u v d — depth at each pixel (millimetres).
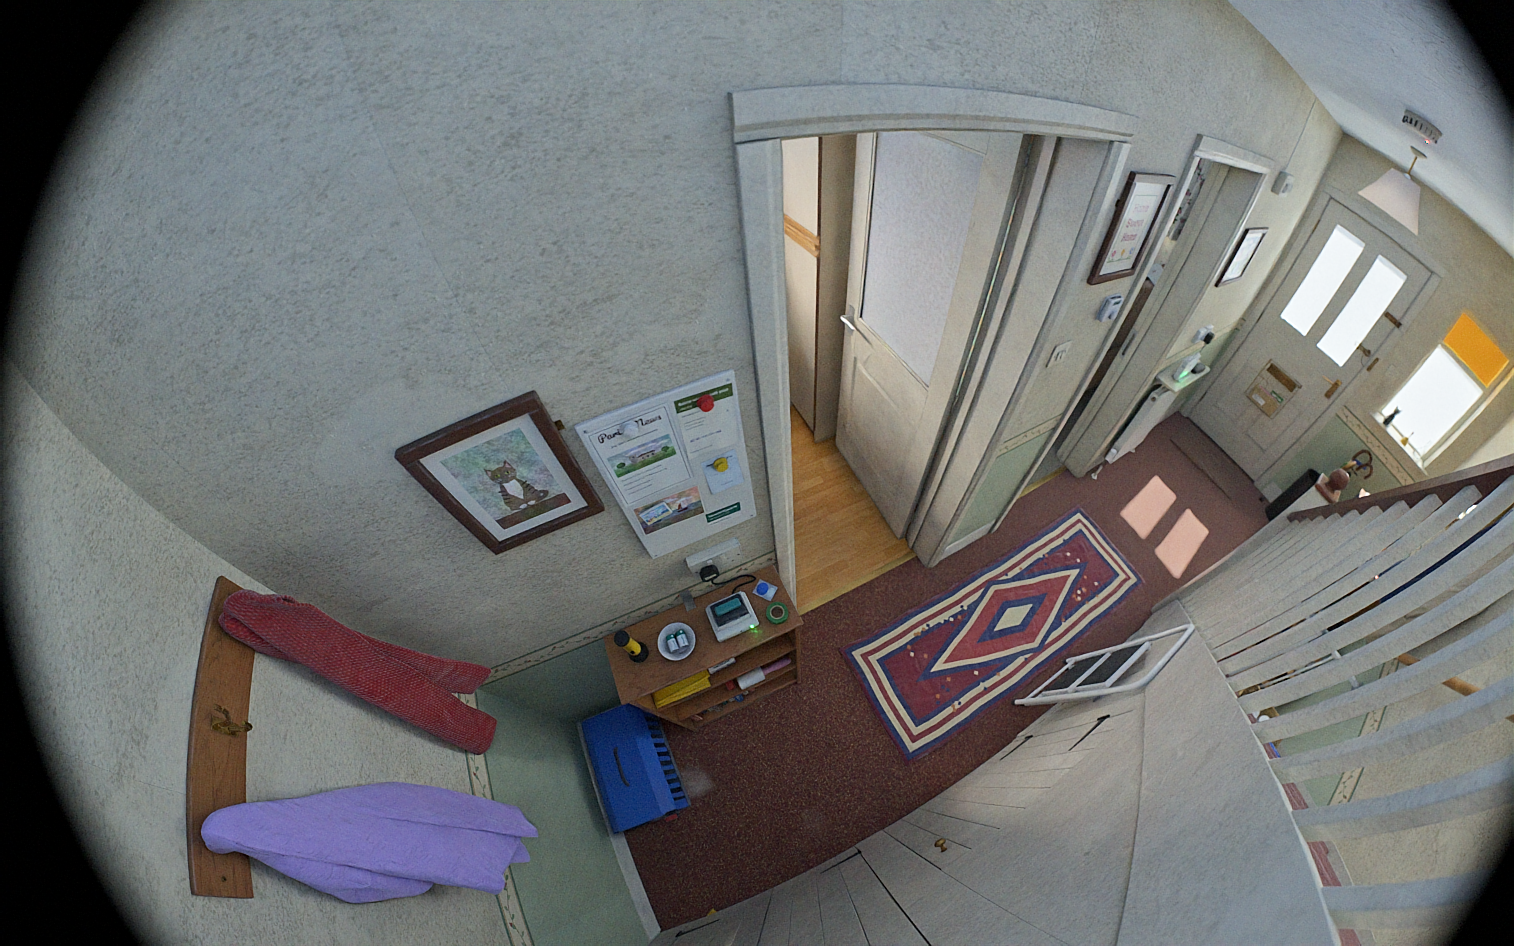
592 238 470
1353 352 1585
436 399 503
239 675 373
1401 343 1257
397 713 673
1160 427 2892
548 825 1074
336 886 316
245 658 397
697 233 529
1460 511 284
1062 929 368
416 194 332
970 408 1494
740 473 925
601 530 866
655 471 801
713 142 449
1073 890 439
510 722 1189
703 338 656
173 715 234
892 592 2192
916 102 487
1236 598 1112
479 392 532
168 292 203
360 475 504
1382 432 1508
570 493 740
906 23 410
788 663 1620
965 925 516
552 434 622
